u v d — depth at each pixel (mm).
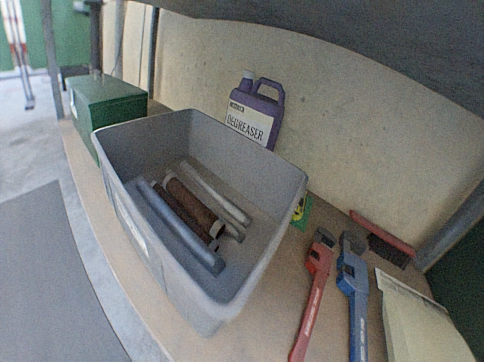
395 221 462
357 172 525
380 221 501
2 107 898
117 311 327
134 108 486
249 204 484
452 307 250
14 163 535
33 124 836
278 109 488
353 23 230
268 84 505
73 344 229
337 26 279
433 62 174
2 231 316
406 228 438
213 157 539
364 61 414
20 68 899
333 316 259
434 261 379
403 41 183
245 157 461
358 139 496
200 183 478
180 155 581
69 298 295
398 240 375
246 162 463
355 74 444
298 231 441
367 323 243
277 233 214
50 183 540
